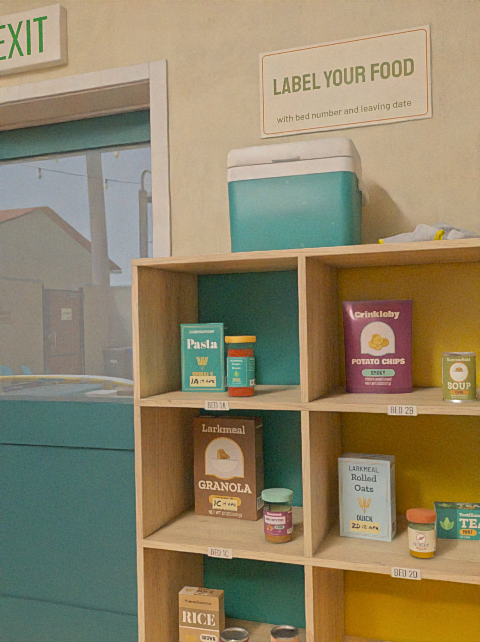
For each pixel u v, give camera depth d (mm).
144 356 1672
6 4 2285
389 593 1816
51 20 2168
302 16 1921
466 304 1744
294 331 1907
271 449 1933
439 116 1789
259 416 1945
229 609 1980
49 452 2494
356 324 1675
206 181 2027
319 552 1526
